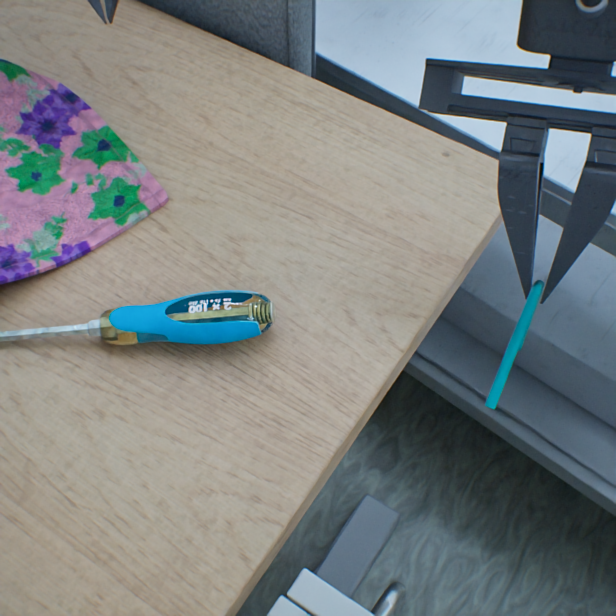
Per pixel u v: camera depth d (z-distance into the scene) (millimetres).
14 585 444
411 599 1138
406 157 590
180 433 486
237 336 497
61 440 487
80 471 477
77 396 502
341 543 1144
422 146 595
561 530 1178
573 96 768
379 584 1151
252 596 1151
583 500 1199
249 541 450
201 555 448
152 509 463
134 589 440
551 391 1130
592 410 1101
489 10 837
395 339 512
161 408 495
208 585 439
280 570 1168
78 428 491
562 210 739
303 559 1174
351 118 613
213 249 556
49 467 479
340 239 555
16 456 483
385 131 604
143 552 450
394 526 1160
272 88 634
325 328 519
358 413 487
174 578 442
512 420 1122
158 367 510
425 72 414
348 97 624
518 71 384
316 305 528
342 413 488
